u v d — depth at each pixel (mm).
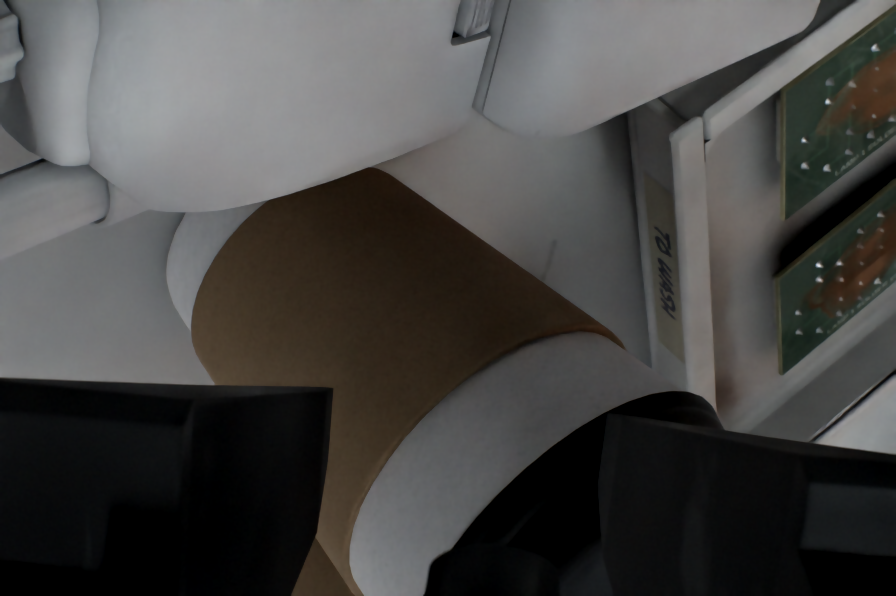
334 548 292
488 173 382
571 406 274
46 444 145
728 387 516
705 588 175
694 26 300
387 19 264
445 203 378
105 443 145
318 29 255
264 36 249
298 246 305
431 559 271
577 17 275
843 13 386
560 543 264
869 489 146
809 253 476
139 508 147
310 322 296
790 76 386
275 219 310
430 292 293
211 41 242
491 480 269
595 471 268
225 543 169
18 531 148
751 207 458
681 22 295
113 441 145
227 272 311
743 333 500
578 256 426
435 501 273
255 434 175
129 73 238
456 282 295
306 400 198
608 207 421
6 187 244
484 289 294
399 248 301
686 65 306
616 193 419
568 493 266
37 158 296
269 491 185
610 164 410
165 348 349
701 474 178
